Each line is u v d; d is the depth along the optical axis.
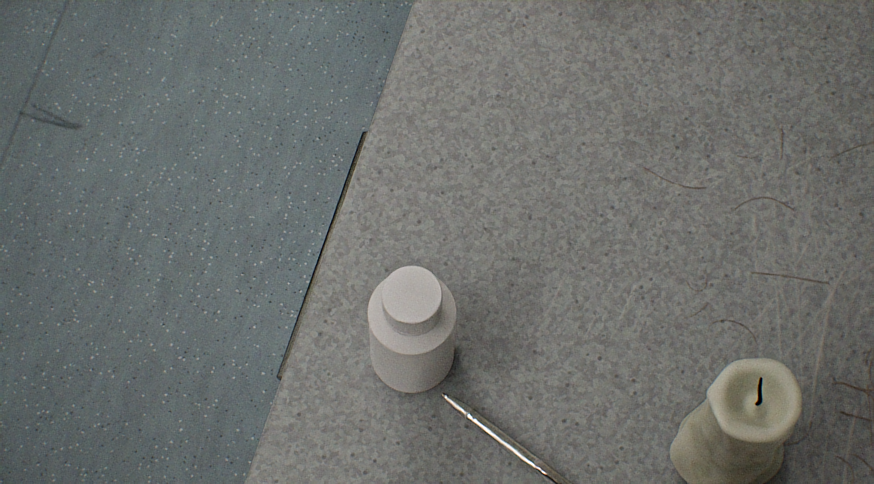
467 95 1.214
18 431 2.044
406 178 1.196
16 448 2.038
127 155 2.140
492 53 1.223
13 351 2.070
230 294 2.093
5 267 2.099
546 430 1.149
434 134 1.205
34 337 2.075
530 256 1.182
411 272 1.063
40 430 2.045
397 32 2.190
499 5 1.233
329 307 1.170
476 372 1.160
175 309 2.087
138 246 2.108
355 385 1.156
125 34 2.184
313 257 2.108
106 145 2.143
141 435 2.045
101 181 2.130
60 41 2.180
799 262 1.184
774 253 1.185
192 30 2.187
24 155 2.138
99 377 2.063
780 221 1.192
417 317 1.056
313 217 2.122
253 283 2.098
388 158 1.200
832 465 1.146
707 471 1.116
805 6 1.236
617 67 1.221
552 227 1.188
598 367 1.162
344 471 1.140
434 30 1.227
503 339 1.166
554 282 1.177
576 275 1.179
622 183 1.198
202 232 2.114
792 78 1.221
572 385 1.158
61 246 2.107
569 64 1.221
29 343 2.073
